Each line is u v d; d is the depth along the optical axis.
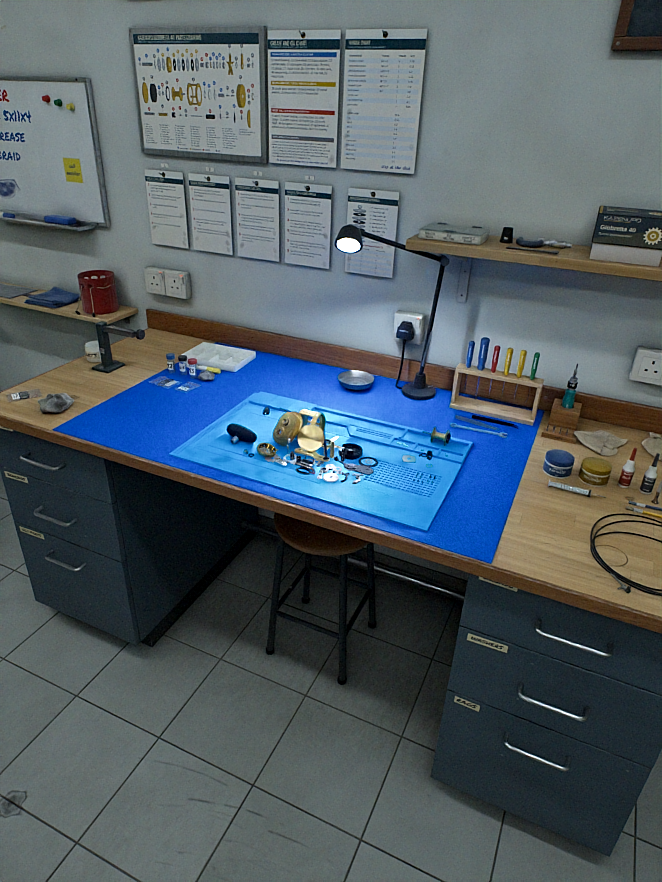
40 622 2.009
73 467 1.579
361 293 1.808
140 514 1.698
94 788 1.535
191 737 1.665
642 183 1.392
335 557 2.135
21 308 2.476
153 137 1.862
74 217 2.113
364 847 1.433
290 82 1.620
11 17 1.909
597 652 1.090
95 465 1.536
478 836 1.463
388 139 1.576
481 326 1.696
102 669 1.854
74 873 1.367
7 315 2.531
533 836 1.467
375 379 1.851
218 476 1.351
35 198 2.173
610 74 1.331
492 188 1.531
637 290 1.491
